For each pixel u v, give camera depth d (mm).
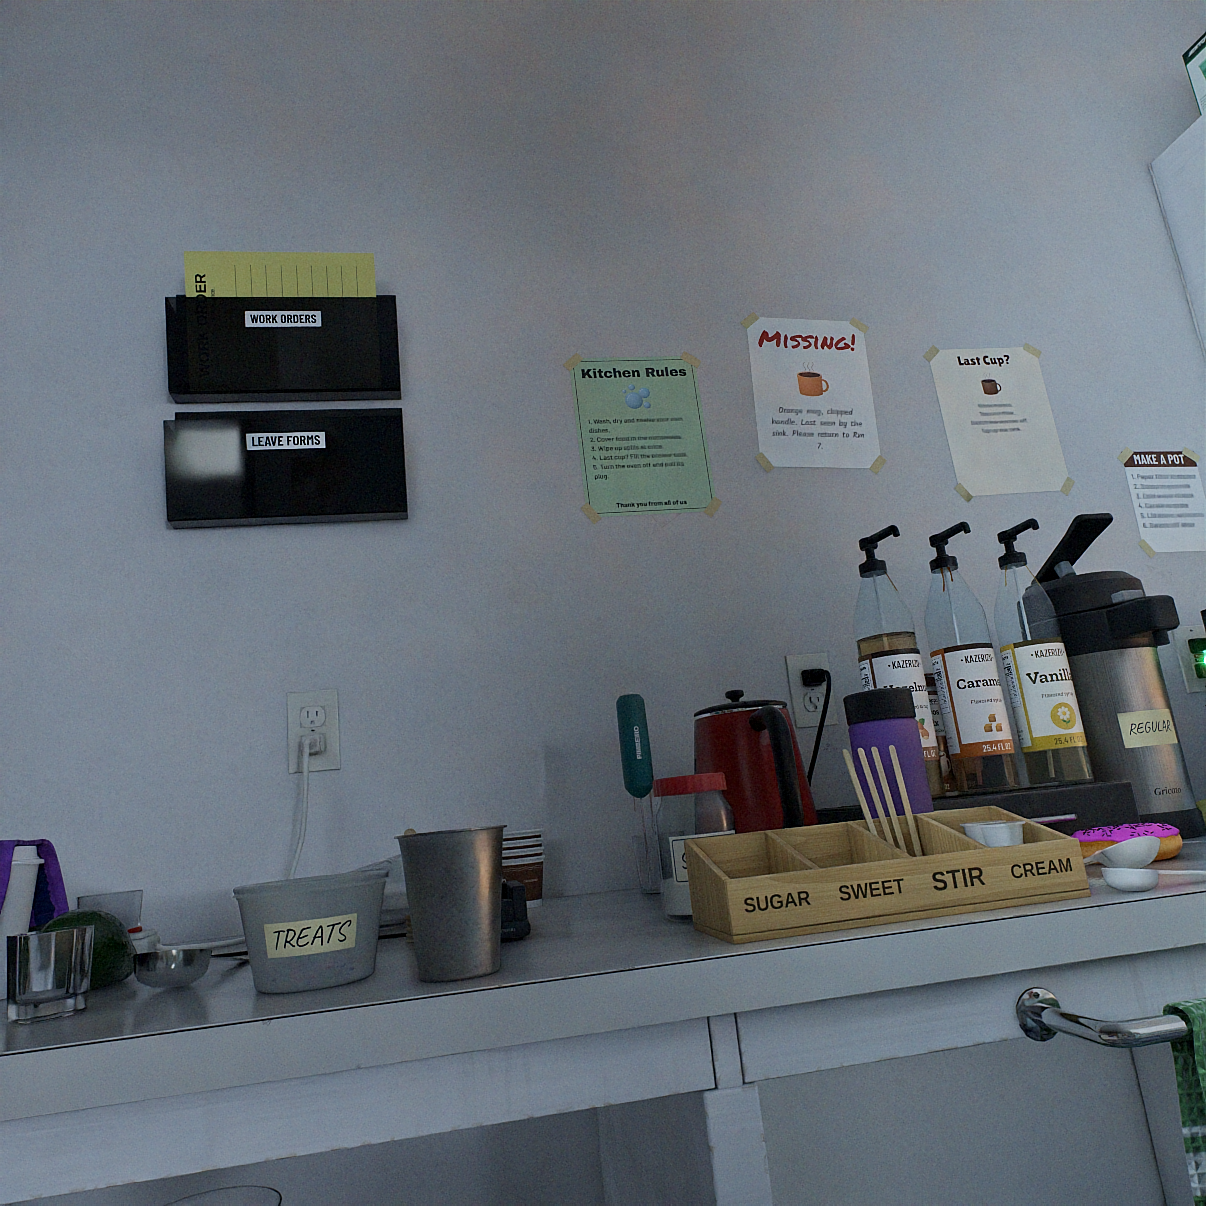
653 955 646
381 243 1465
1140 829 914
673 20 1679
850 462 1502
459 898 631
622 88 1621
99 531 1278
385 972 701
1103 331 1659
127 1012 637
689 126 1624
